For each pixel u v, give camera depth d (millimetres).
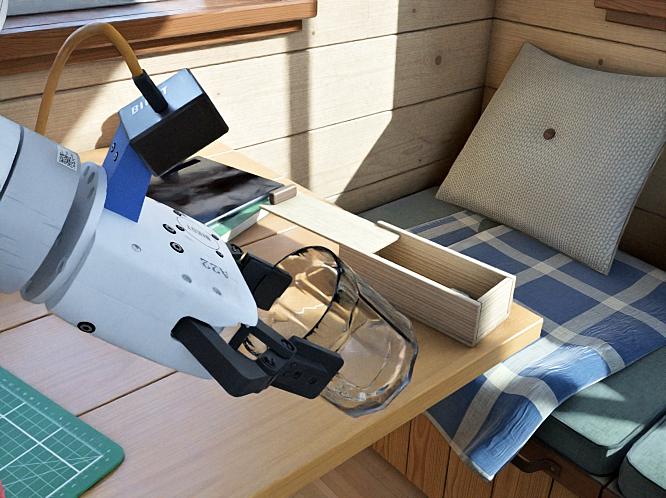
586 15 1402
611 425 946
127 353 620
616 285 1252
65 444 516
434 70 1524
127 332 313
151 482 490
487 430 991
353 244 715
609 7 1318
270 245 804
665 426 949
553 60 1457
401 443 1325
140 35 1010
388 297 689
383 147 1515
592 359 1024
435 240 1402
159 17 1021
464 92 1627
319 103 1342
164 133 300
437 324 654
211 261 354
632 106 1292
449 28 1501
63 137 1036
